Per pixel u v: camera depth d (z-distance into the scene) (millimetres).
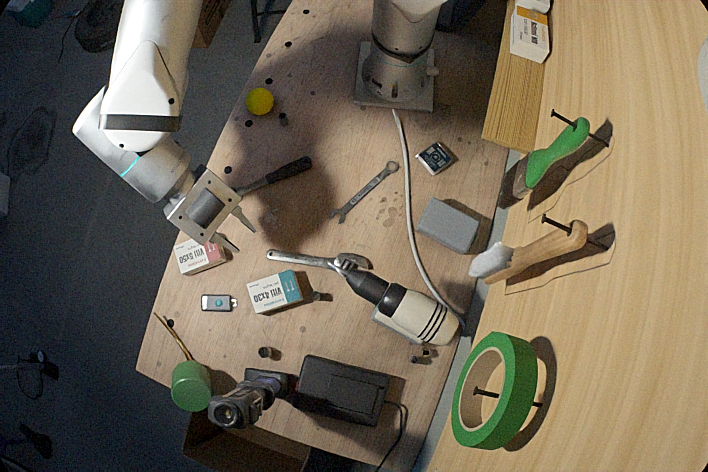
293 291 828
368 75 935
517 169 501
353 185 917
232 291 870
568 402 288
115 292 1757
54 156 1907
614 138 341
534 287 461
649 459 154
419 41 749
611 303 279
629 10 311
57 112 1970
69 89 2002
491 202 910
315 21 1011
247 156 931
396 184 917
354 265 881
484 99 963
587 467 214
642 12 280
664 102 244
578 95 465
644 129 280
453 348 846
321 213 904
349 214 903
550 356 357
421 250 888
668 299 202
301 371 795
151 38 383
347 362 841
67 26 2135
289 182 918
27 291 1746
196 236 654
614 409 218
